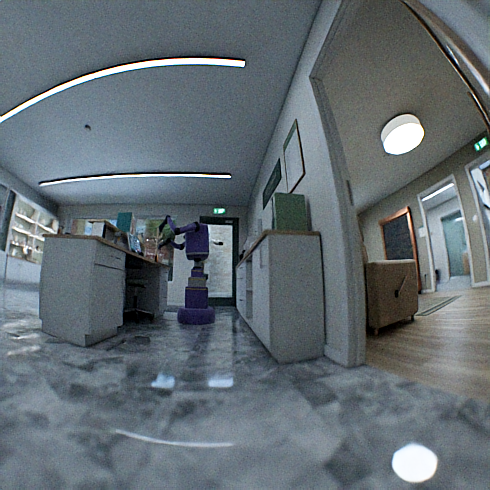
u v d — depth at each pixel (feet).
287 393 2.293
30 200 9.211
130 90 5.550
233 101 6.770
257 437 1.427
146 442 1.141
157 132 8.019
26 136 5.199
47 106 4.487
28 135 5.227
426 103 4.992
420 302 7.035
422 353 2.311
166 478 0.787
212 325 7.437
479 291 4.455
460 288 7.017
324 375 2.693
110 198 14.069
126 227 7.952
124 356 3.154
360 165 10.432
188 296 7.977
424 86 4.312
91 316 3.205
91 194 12.955
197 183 12.976
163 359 3.421
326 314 3.809
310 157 4.753
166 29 3.739
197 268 8.694
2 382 0.672
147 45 4.078
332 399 1.947
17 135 4.753
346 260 3.239
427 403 1.101
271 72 5.516
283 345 3.567
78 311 3.135
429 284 9.465
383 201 14.659
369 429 1.185
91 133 7.048
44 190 10.743
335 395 2.025
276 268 3.910
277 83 5.943
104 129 7.073
